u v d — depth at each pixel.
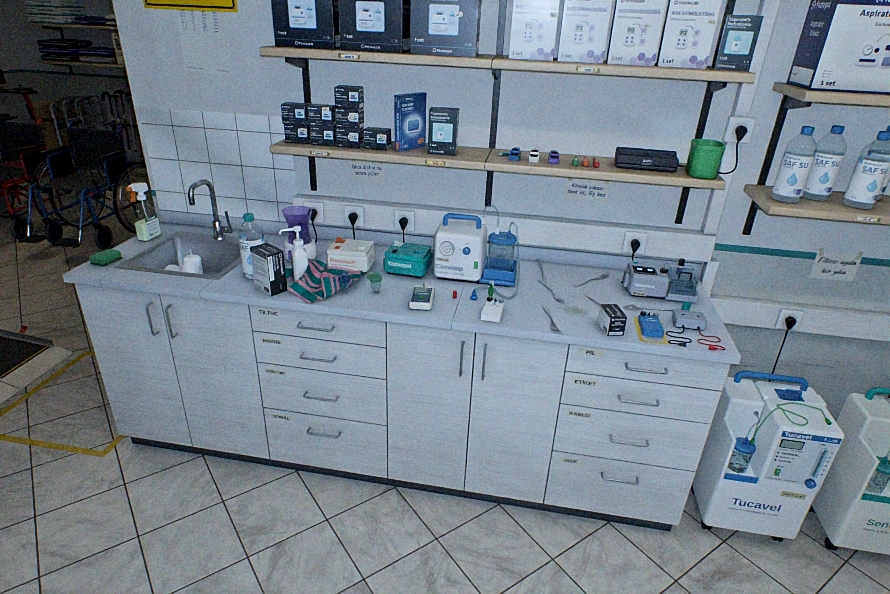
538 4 1.826
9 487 2.346
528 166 1.984
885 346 2.314
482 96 2.155
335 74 2.215
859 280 2.214
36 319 3.559
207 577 2.014
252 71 2.267
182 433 2.428
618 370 1.911
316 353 2.106
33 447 2.557
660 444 2.016
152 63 2.325
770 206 1.865
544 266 2.352
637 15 1.793
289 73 2.245
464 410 2.103
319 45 1.976
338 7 1.960
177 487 2.380
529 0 1.824
